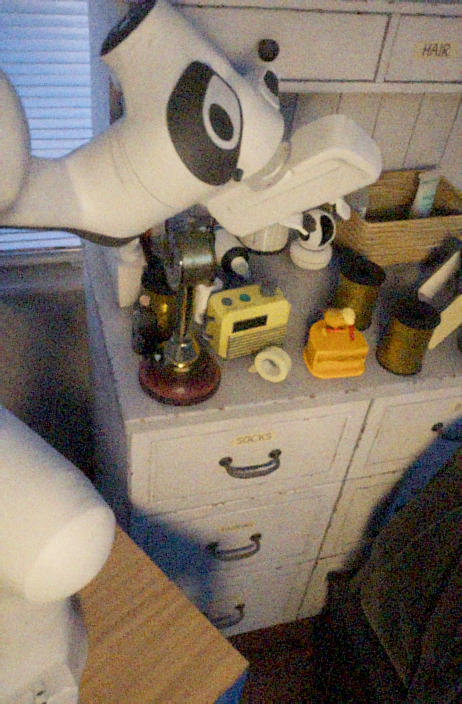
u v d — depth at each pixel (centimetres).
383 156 144.5
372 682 124.9
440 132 144.6
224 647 82.9
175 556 124.7
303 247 128.5
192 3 84.6
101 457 157.3
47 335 165.5
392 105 136.8
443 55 100.4
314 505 127.1
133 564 90.3
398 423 117.0
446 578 107.7
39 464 53.7
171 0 83.6
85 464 199.5
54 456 55.8
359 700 134.2
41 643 69.2
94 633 82.5
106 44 56.7
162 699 77.5
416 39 97.5
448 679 111.3
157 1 55.4
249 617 151.1
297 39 92.4
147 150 53.5
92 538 51.8
